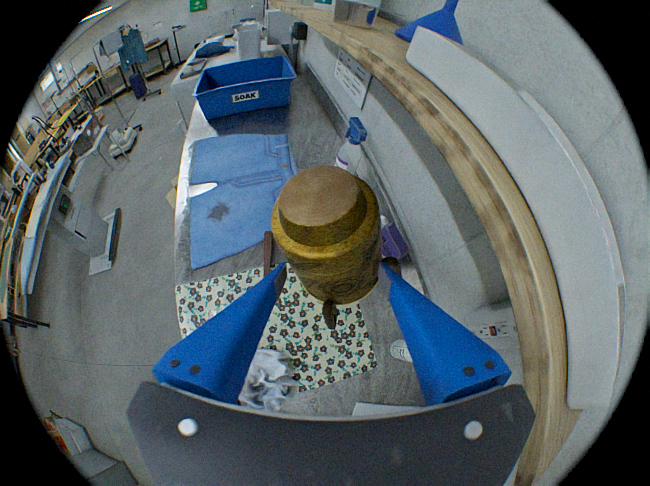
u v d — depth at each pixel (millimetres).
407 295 113
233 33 1100
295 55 1042
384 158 541
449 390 51
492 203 70
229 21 2302
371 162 616
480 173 72
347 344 497
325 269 130
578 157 85
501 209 66
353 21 148
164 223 1449
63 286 981
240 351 78
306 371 462
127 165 1610
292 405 424
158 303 1223
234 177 626
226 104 691
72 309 951
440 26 125
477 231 307
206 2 1574
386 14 273
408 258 521
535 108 115
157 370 54
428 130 94
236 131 718
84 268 1136
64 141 543
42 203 413
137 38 940
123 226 1371
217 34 1092
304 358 471
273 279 139
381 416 51
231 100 682
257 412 53
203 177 616
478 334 281
